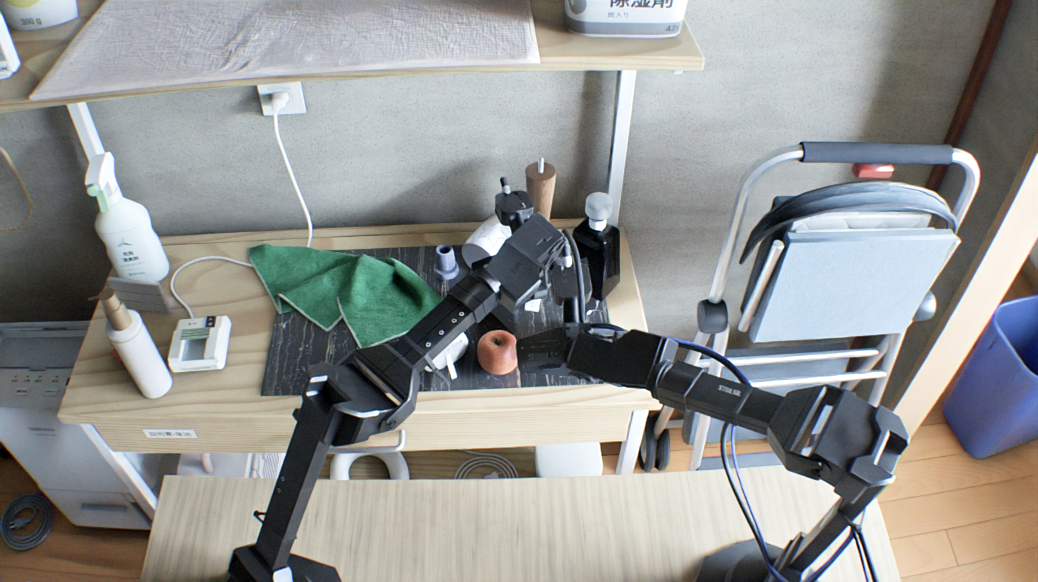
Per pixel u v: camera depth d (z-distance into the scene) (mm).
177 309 1223
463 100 1213
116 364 1138
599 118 1253
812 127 1284
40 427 1304
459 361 1152
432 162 1300
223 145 1240
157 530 1073
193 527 1081
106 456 1188
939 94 1236
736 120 1268
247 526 1087
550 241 938
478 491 1141
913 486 1749
